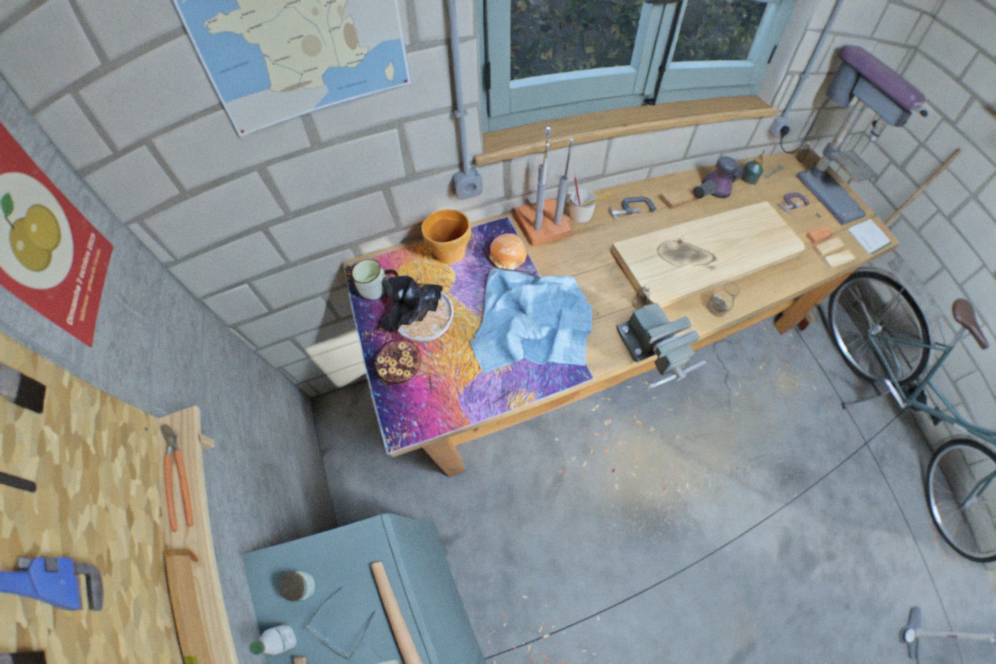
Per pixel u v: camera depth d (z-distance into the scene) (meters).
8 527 0.302
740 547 1.590
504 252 1.192
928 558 1.442
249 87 0.702
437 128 0.997
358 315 1.163
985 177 1.139
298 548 0.914
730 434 1.858
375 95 0.853
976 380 1.413
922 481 1.658
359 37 0.717
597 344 1.122
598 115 1.224
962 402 1.513
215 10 0.543
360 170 1.015
